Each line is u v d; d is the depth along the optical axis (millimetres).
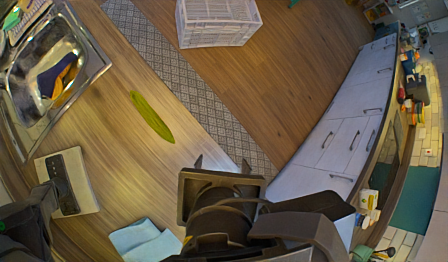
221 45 1508
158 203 482
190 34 1227
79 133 422
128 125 467
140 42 1315
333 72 1946
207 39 1478
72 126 415
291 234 78
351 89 1590
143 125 479
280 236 82
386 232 738
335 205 99
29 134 362
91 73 437
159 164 488
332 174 991
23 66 397
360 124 1127
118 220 444
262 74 1624
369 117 1084
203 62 1469
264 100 1619
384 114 925
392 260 531
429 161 708
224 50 1526
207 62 1478
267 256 69
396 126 941
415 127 1027
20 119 350
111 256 424
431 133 800
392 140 921
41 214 140
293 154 1698
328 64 1924
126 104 466
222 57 1518
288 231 81
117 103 459
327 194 113
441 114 728
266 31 1666
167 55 1377
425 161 752
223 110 1495
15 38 302
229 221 119
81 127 424
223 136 1493
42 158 363
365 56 1816
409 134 1067
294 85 1731
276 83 1665
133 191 463
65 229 383
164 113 497
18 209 91
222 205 139
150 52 1340
